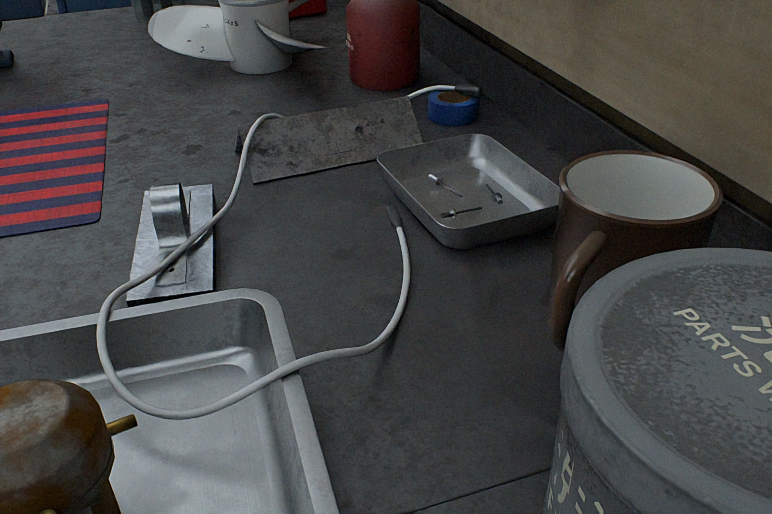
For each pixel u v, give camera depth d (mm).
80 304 453
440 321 430
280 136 594
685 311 274
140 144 651
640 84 456
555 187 517
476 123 673
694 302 279
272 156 589
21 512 262
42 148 646
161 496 326
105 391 383
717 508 201
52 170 608
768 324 267
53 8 1605
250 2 753
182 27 794
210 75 800
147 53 870
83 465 272
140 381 389
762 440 221
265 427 357
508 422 362
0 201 565
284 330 371
